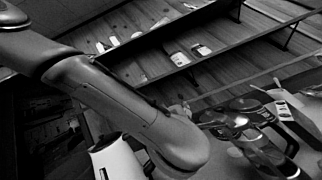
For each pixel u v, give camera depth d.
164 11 0.830
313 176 0.203
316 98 0.394
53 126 2.234
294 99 0.391
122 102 0.123
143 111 0.128
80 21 0.974
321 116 0.316
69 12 0.851
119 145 0.335
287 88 0.483
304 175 0.192
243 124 0.230
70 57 0.121
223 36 0.653
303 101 0.406
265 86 0.510
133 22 0.874
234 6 0.668
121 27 0.882
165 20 0.593
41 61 0.106
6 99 1.065
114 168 0.290
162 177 0.335
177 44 0.712
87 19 0.984
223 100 0.543
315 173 0.206
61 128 2.341
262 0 0.673
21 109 2.052
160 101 0.614
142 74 0.633
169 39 0.736
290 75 0.512
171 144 0.121
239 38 0.627
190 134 0.137
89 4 0.854
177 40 0.721
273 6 0.645
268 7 0.647
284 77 0.515
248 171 0.255
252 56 0.579
